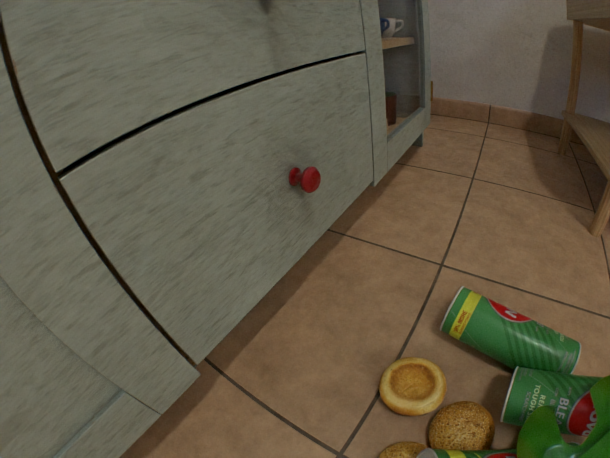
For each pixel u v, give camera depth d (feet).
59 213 0.451
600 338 0.861
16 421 0.369
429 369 0.914
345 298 1.406
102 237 0.546
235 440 0.906
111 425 0.617
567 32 1.829
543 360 0.766
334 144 1.232
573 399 0.544
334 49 1.041
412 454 0.703
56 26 0.320
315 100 1.039
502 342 0.882
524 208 1.712
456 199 1.918
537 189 1.861
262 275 1.063
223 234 0.854
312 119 1.057
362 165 1.517
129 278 0.624
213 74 0.663
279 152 0.961
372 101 1.427
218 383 1.117
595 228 1.326
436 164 2.369
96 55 0.416
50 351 0.475
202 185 0.744
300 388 1.064
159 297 0.711
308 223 1.229
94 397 0.586
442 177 2.182
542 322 1.048
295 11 0.810
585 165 2.046
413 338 1.162
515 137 2.679
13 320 0.393
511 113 2.830
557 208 1.644
